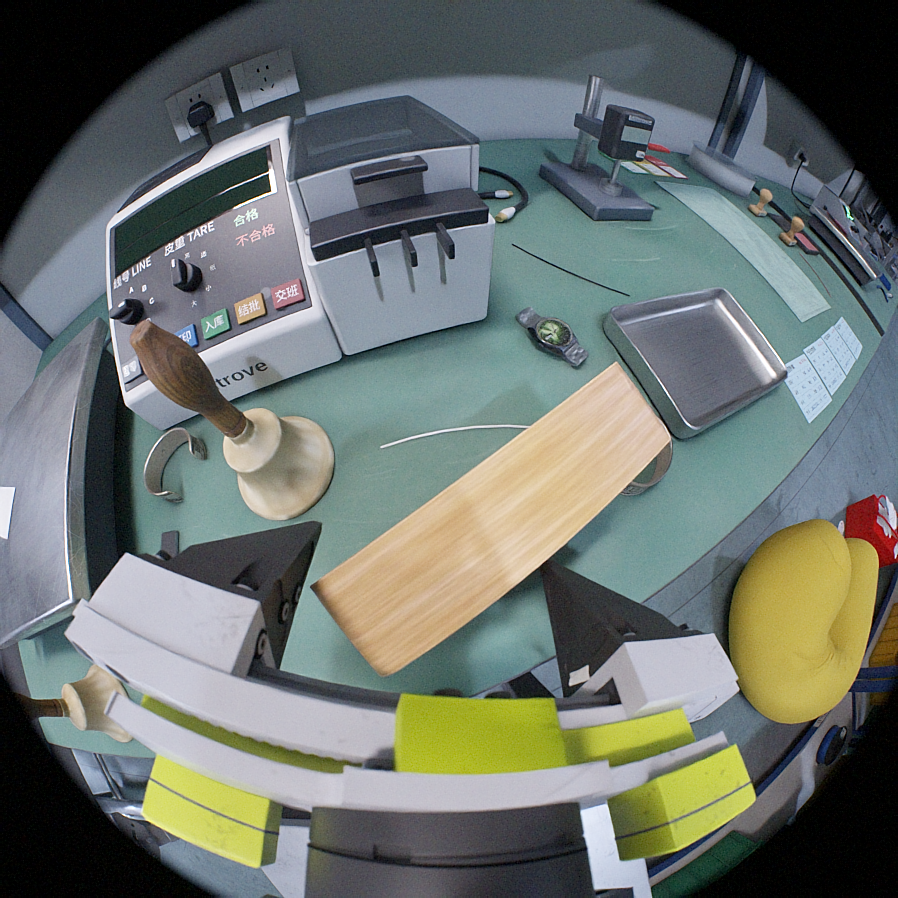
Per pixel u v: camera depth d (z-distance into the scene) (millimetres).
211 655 52
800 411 266
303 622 207
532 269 325
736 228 409
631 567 218
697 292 291
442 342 288
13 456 163
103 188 231
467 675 195
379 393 270
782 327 316
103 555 183
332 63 266
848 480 1091
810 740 535
